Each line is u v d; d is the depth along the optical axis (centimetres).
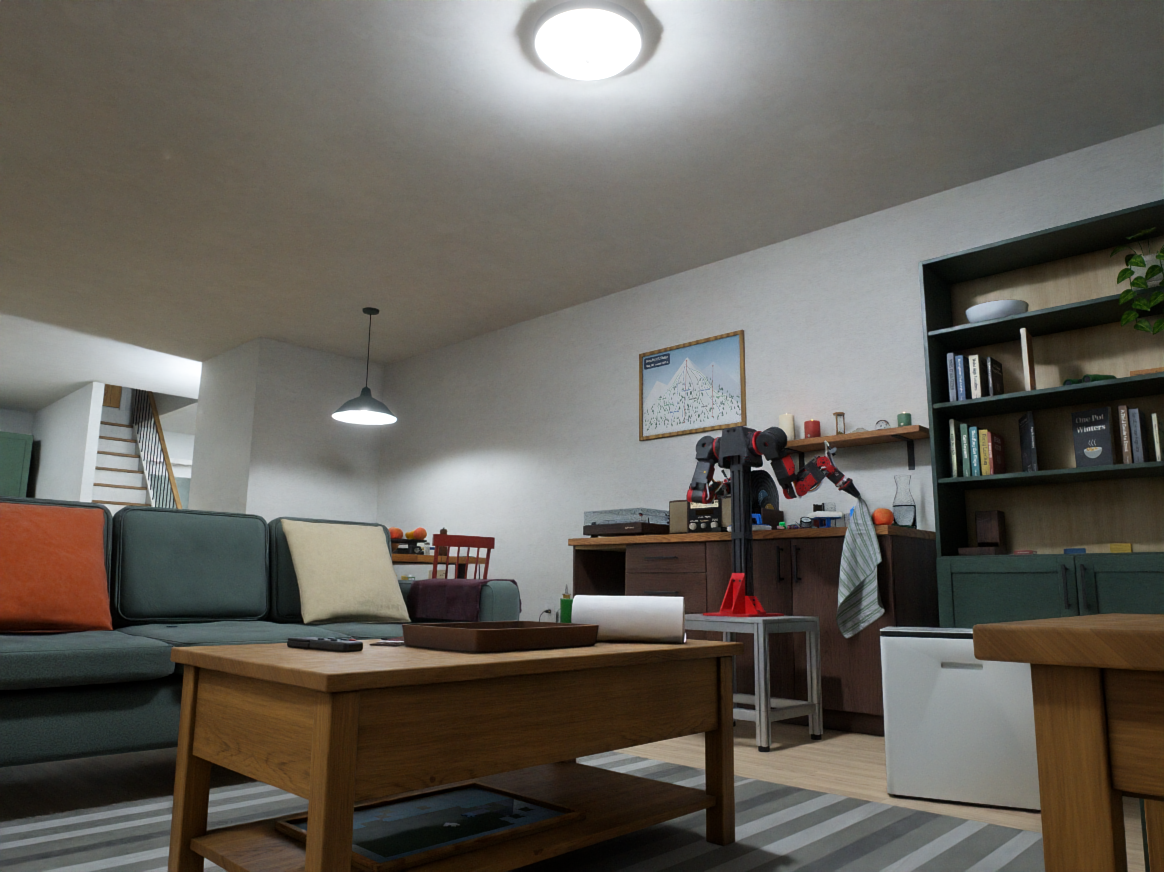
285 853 143.7
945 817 209.2
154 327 608.8
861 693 328.8
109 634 236.7
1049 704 58.8
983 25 270.5
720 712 189.6
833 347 414.4
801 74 298.9
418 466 652.7
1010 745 219.7
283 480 629.9
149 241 453.6
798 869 169.7
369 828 156.6
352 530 324.2
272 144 351.5
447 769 134.5
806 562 353.2
